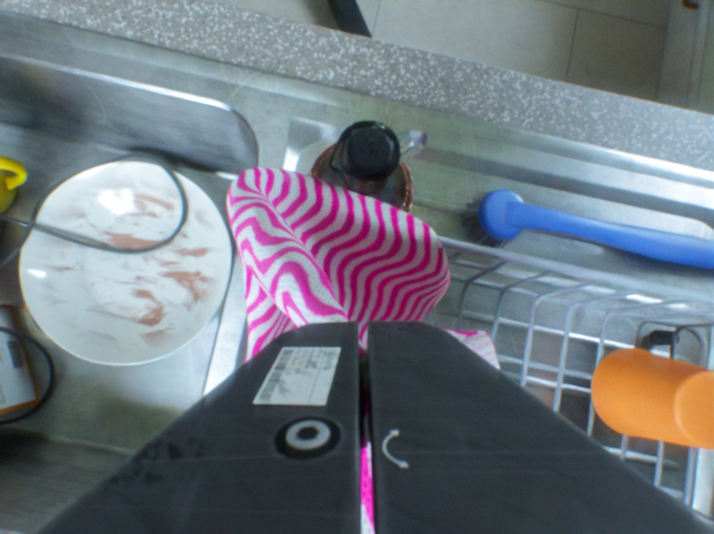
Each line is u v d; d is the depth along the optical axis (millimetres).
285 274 143
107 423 537
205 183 573
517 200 385
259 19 421
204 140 493
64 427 534
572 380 407
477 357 79
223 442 58
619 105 433
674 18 1430
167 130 487
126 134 522
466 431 59
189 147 522
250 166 523
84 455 511
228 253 522
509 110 426
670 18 1450
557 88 431
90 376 541
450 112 423
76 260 540
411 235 280
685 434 302
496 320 383
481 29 1420
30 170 562
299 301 127
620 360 368
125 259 550
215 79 410
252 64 416
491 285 385
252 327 270
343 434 59
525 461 54
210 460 55
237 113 409
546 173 419
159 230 556
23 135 566
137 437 537
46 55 403
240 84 411
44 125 546
